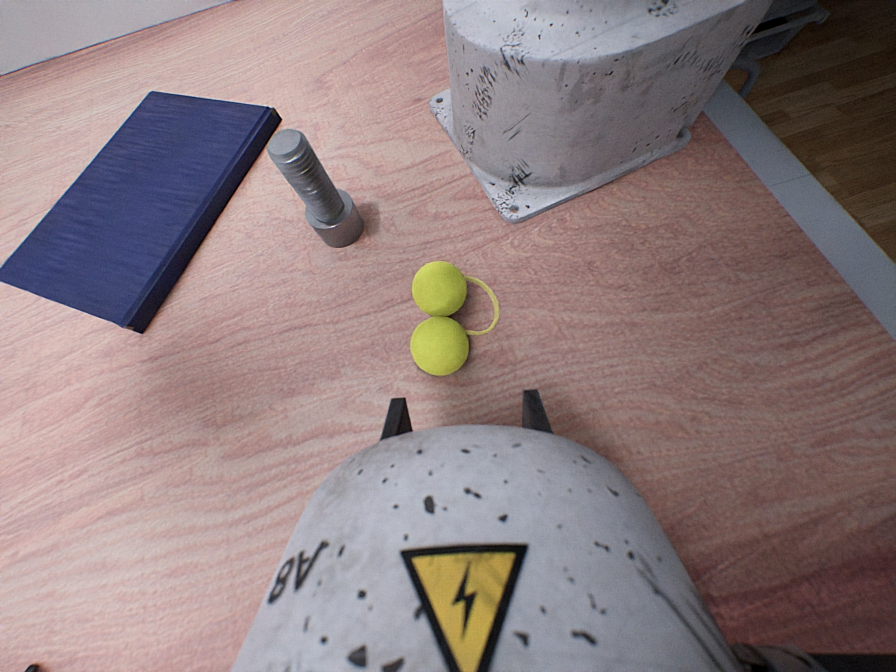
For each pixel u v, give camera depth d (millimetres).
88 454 176
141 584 150
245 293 200
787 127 1268
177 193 223
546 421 80
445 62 253
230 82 279
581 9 128
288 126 250
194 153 236
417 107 239
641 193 190
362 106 247
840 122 1246
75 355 200
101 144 272
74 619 149
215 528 155
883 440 134
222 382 181
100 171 242
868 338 148
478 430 62
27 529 166
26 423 188
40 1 296
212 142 238
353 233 197
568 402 155
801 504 130
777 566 125
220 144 236
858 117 1243
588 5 127
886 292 157
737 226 175
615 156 180
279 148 146
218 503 159
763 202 178
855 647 114
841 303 155
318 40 285
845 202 1131
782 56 1396
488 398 160
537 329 169
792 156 189
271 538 150
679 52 135
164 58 306
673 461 141
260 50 291
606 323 166
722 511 133
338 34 284
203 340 192
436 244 195
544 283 178
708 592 124
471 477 51
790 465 135
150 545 156
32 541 164
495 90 150
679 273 170
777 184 184
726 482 136
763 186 181
